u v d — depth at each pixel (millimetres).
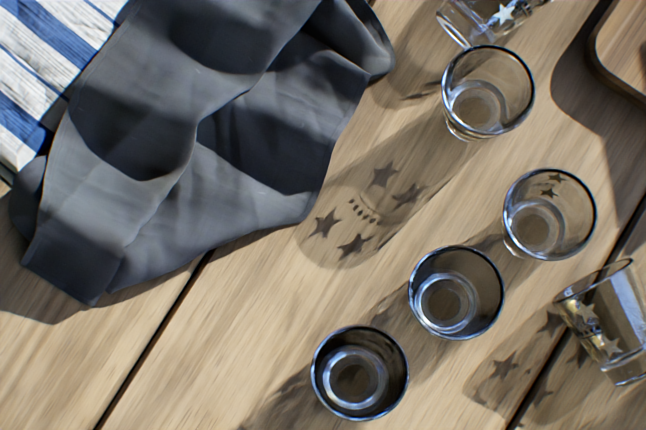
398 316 894
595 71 910
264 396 883
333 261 897
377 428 883
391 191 904
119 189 885
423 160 908
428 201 904
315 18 904
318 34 907
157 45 896
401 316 894
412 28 920
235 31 884
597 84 920
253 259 895
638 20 908
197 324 888
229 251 895
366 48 896
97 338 884
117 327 886
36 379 879
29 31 907
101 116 889
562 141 913
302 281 894
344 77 897
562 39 923
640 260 904
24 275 888
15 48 905
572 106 917
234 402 882
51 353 882
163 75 886
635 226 907
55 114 900
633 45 906
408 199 904
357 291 895
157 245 877
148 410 879
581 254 903
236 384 884
